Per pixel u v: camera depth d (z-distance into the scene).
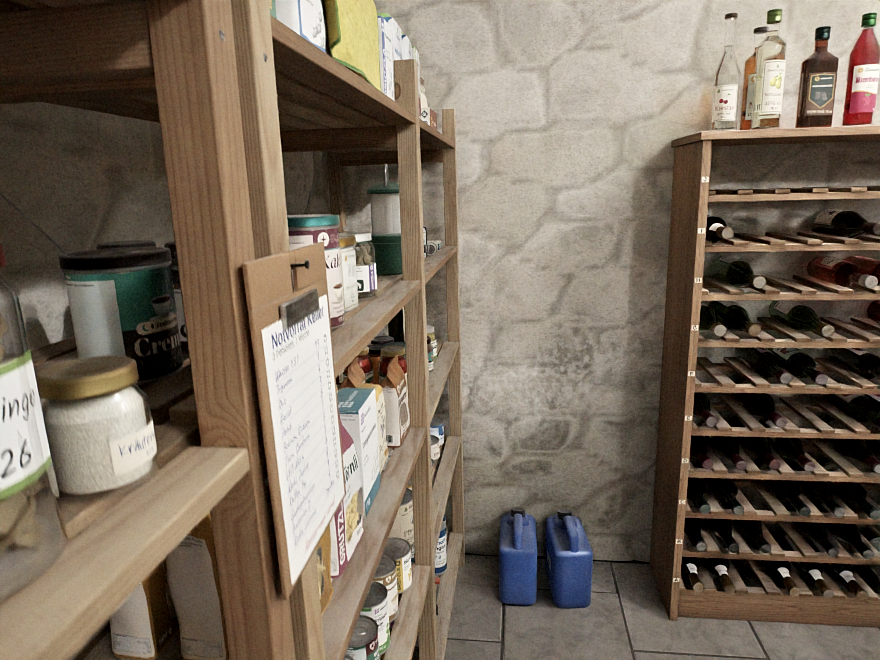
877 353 1.922
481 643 1.830
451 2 1.852
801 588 1.848
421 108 1.547
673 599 1.879
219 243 0.403
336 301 0.798
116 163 0.940
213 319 0.417
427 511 1.339
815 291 1.617
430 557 1.365
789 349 1.812
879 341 1.626
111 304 0.564
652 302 1.983
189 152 0.391
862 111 1.554
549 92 1.878
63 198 0.824
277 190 0.484
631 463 2.118
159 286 0.592
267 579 0.465
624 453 2.112
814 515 1.763
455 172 1.880
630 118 1.864
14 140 0.744
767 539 1.878
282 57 0.550
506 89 1.880
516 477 2.193
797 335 1.680
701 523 1.979
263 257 0.475
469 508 2.237
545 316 2.038
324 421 0.562
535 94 1.876
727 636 1.826
